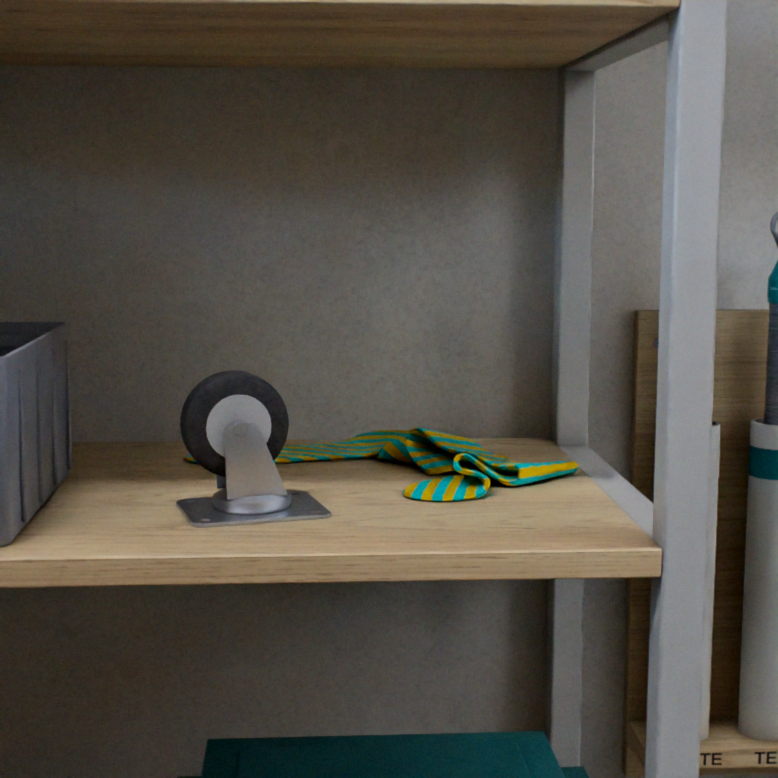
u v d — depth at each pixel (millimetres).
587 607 1292
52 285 1217
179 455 1163
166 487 1036
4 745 1277
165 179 1210
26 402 904
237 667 1280
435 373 1250
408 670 1291
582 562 856
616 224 1241
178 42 996
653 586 883
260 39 976
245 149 1210
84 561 837
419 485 1024
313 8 814
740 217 1247
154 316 1227
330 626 1280
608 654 1301
